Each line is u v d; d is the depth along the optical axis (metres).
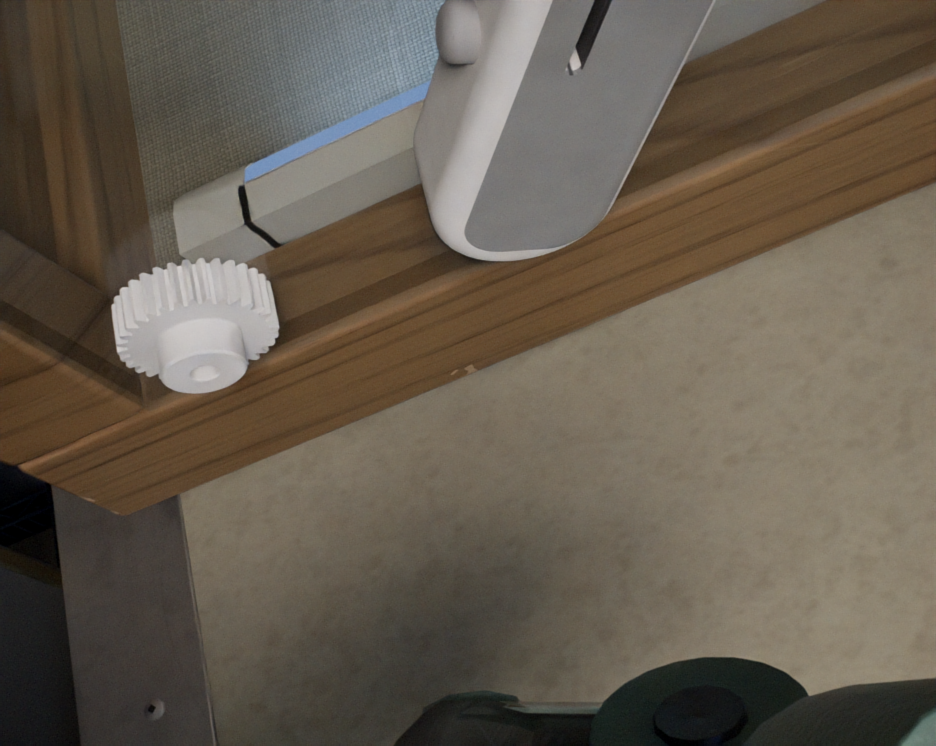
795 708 0.065
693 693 0.093
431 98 0.312
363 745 0.414
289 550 0.443
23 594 0.489
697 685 0.094
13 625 0.479
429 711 0.098
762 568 0.389
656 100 0.296
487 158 0.300
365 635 0.425
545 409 0.426
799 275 0.411
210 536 0.454
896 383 0.391
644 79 0.290
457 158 0.302
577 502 0.414
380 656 0.421
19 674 0.472
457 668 0.411
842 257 0.408
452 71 0.299
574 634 0.402
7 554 0.486
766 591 0.387
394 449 0.440
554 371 0.429
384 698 0.417
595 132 0.300
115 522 0.467
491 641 0.410
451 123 0.302
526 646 0.406
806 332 0.405
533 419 0.427
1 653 0.469
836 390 0.397
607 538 0.407
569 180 0.312
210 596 0.448
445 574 0.422
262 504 0.451
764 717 0.090
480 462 0.429
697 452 0.406
